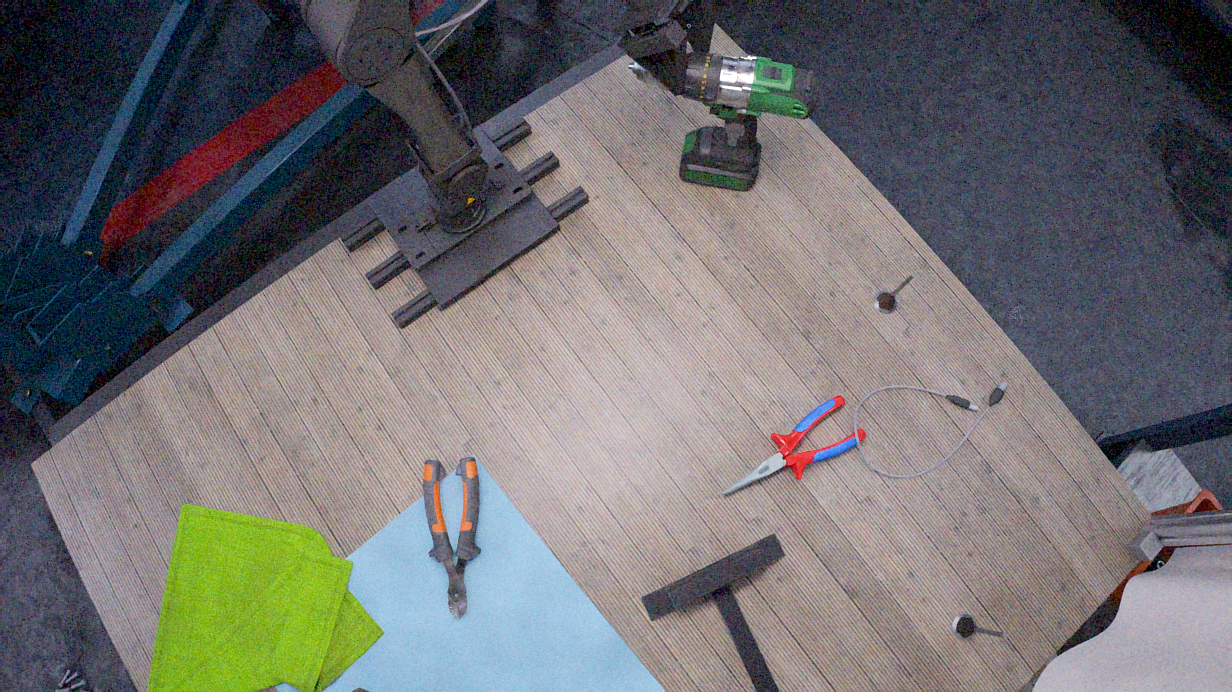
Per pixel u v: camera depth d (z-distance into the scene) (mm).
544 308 922
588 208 962
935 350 908
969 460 869
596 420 883
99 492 853
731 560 814
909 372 900
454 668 799
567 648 806
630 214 959
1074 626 811
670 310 922
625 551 840
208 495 854
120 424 878
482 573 829
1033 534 843
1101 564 831
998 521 848
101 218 1821
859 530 846
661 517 851
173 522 845
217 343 909
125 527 842
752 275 936
